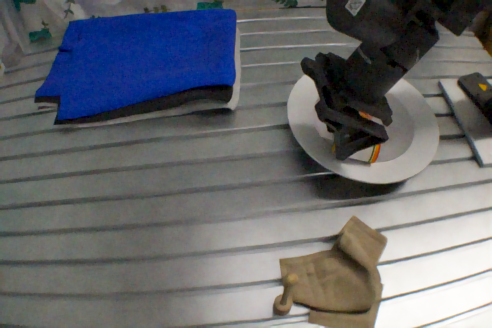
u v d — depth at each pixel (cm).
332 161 50.0
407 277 44.4
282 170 53.9
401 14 31.2
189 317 42.4
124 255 46.9
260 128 58.8
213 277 45.3
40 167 54.8
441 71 66.3
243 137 57.3
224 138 57.2
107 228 49.9
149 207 50.8
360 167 49.7
